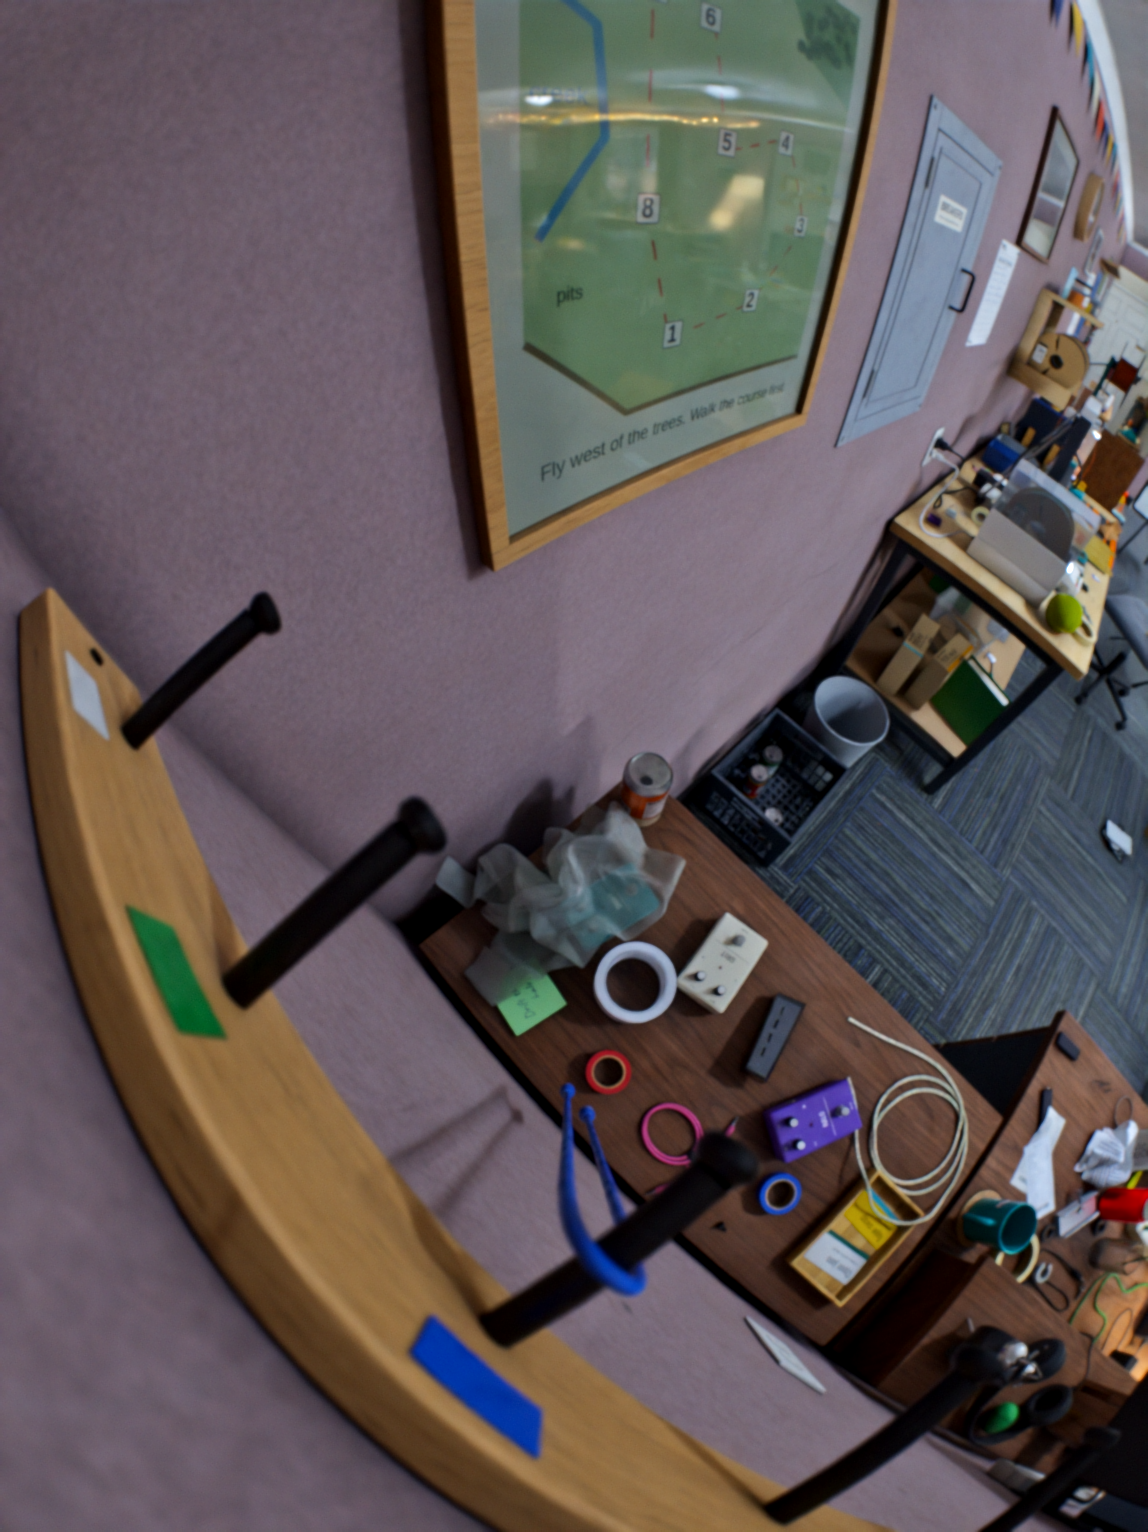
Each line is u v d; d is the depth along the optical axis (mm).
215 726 338
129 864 107
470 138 154
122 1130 65
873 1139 566
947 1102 586
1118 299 2793
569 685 674
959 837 1642
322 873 508
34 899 83
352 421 263
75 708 120
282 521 278
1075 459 1864
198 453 212
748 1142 583
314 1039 192
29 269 86
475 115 143
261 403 218
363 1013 286
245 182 124
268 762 400
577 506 436
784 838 1420
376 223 180
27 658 122
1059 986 1356
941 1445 213
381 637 404
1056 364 1129
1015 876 1563
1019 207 489
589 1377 85
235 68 71
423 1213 111
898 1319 431
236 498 246
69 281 105
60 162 58
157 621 257
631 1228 88
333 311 206
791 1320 448
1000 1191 544
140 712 153
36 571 171
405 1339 59
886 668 1637
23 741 110
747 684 1301
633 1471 51
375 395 261
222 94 79
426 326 246
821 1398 232
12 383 116
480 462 331
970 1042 922
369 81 110
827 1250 493
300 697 383
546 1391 69
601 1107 611
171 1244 54
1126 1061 1179
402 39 95
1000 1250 432
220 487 235
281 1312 54
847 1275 470
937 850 1620
